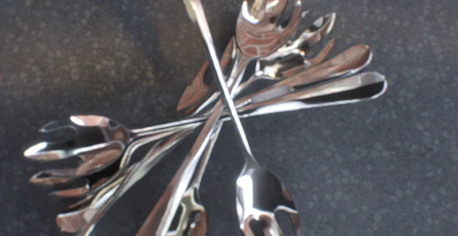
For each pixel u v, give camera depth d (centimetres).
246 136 55.4
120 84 56.6
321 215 53.6
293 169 54.7
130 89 56.5
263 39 56.1
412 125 55.9
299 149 55.2
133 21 58.3
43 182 52.8
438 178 54.6
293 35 58.1
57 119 53.2
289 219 53.5
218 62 53.5
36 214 53.4
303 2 59.0
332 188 54.3
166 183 54.2
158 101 56.2
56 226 53.1
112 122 53.4
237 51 54.3
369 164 54.9
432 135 55.6
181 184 50.9
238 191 52.3
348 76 57.0
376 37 58.1
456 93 56.7
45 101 56.1
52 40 57.7
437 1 59.2
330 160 54.9
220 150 55.1
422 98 56.5
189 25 58.2
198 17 53.7
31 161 54.6
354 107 56.2
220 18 58.4
